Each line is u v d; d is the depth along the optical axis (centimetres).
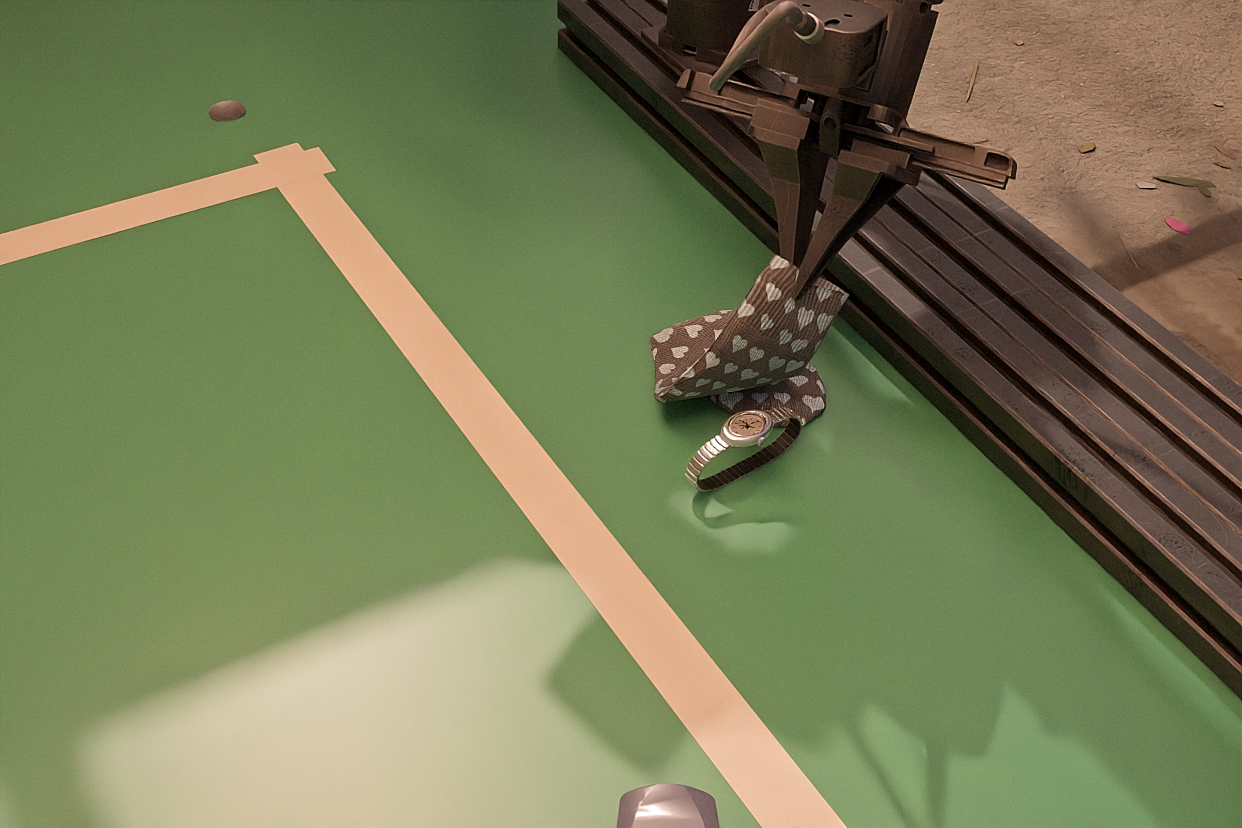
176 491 77.8
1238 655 69.4
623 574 74.3
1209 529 71.8
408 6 115.2
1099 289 85.0
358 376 84.5
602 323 88.3
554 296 90.0
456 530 76.2
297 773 65.7
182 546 75.1
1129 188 247.5
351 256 92.4
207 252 92.4
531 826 64.0
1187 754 67.3
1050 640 71.9
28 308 88.2
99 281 90.2
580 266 92.2
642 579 74.1
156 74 107.3
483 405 82.9
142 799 64.6
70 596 72.6
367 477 78.8
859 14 67.3
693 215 96.2
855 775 66.2
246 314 88.2
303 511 77.0
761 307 76.3
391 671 69.8
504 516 77.0
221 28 112.2
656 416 82.6
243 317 88.0
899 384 84.9
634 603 73.0
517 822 64.2
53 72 107.2
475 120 103.8
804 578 74.4
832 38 65.3
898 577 74.5
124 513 76.6
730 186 95.8
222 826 63.7
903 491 78.8
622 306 89.4
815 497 78.4
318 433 81.1
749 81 101.4
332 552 75.0
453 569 74.3
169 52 109.5
